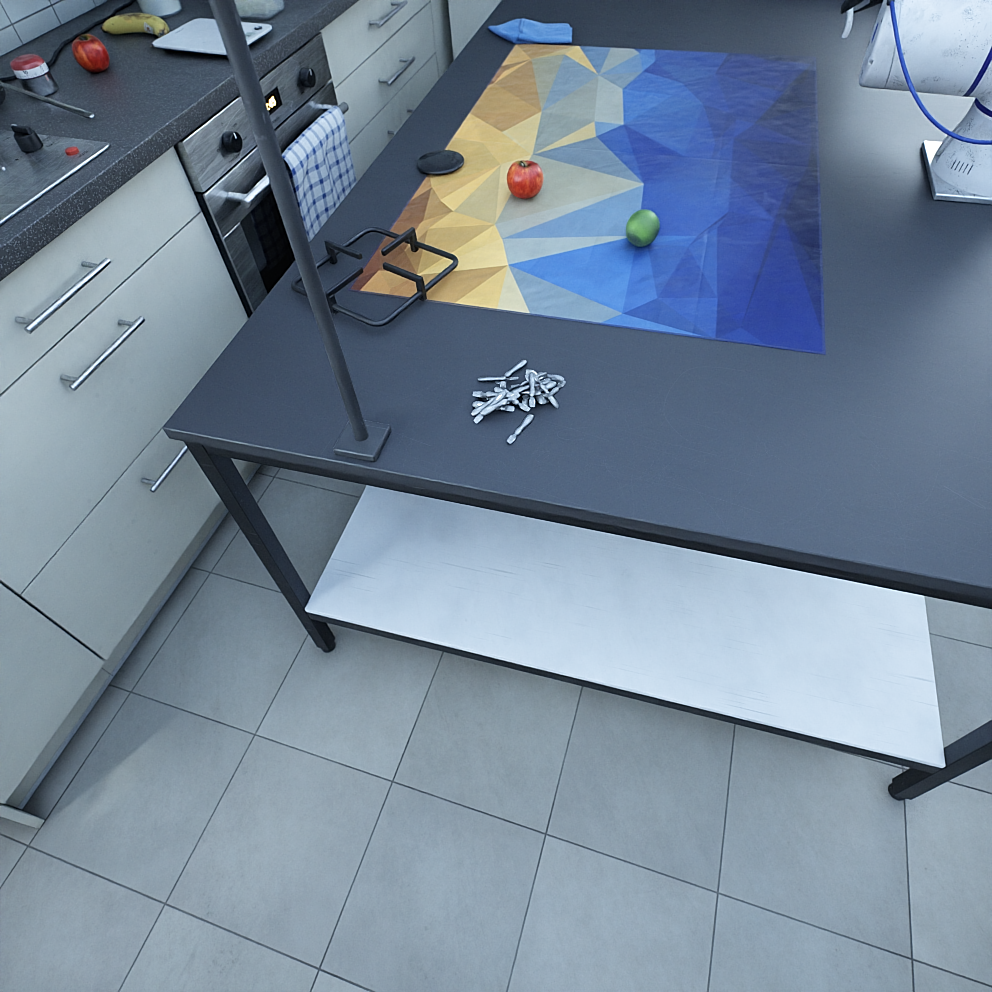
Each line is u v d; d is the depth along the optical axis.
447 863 1.252
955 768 1.099
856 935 1.153
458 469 0.840
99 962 1.182
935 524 0.755
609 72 1.582
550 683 1.458
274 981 1.153
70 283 1.131
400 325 1.026
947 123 1.344
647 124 1.405
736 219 1.163
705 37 1.691
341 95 1.781
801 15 1.753
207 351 1.494
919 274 1.042
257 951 1.181
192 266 1.394
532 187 1.207
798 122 1.377
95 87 1.341
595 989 1.125
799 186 1.220
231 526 1.769
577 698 1.436
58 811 1.344
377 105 1.971
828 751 1.343
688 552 1.385
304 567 1.677
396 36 1.990
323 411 0.917
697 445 0.846
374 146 2.005
